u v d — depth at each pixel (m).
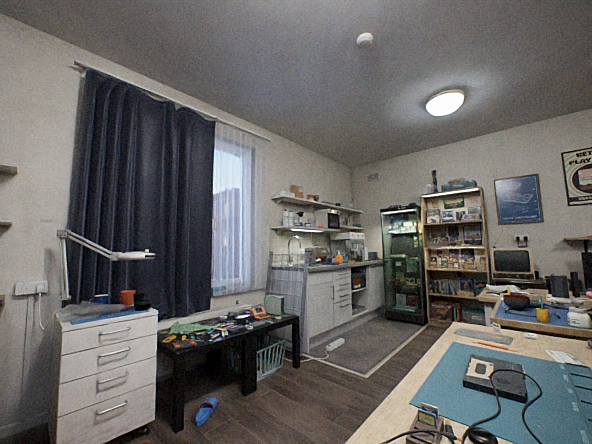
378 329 3.246
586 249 2.637
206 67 2.042
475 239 3.310
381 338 2.920
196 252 2.276
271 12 1.570
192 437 1.402
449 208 3.539
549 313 0.953
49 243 1.610
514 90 2.383
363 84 2.287
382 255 4.185
